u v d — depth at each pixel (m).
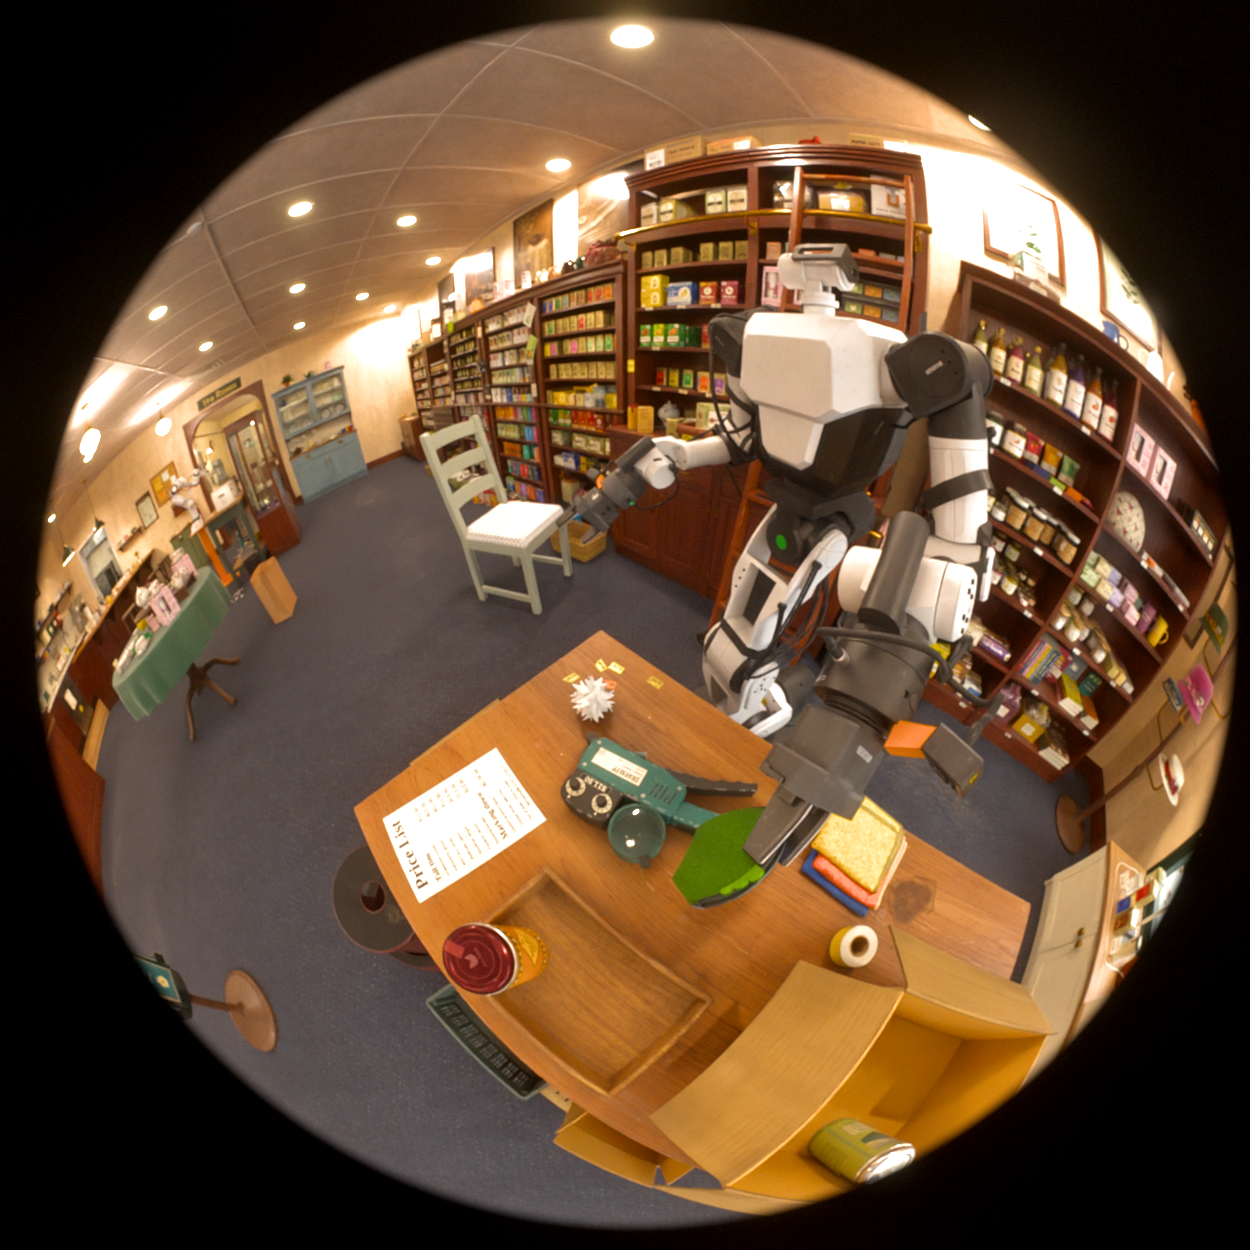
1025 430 0.620
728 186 0.851
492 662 1.665
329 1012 0.370
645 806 0.392
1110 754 0.641
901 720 0.201
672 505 1.836
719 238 1.102
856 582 0.274
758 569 0.755
